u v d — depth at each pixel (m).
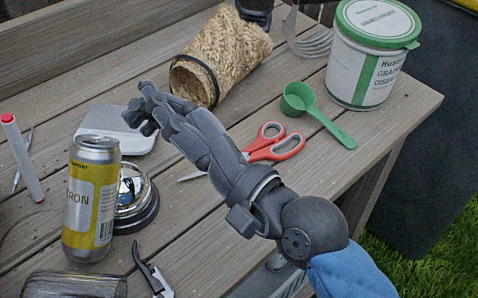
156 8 0.893
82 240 0.545
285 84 0.850
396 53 0.716
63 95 0.788
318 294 0.440
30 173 0.594
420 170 1.283
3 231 0.609
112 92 0.802
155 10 0.894
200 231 0.630
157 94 0.499
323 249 0.431
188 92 0.802
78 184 0.531
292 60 0.900
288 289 1.103
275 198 0.467
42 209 0.635
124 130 0.727
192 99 0.797
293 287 1.136
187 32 0.936
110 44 0.862
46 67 0.791
